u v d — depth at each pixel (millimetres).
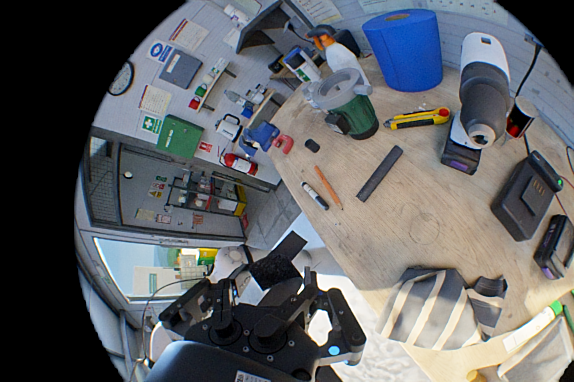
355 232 337
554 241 86
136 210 793
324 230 381
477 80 58
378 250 305
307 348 57
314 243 537
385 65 246
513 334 115
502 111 52
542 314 80
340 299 101
